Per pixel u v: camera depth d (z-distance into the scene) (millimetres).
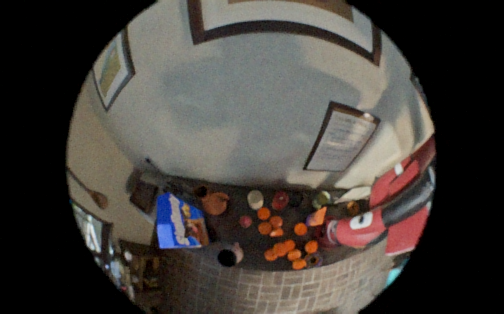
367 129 218
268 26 94
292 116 278
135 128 373
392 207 100
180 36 104
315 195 547
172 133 389
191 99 265
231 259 405
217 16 75
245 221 483
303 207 557
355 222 240
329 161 377
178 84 222
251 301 557
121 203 631
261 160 458
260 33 119
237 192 656
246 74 205
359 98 170
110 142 505
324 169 423
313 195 593
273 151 405
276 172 517
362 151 308
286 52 148
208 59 173
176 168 662
